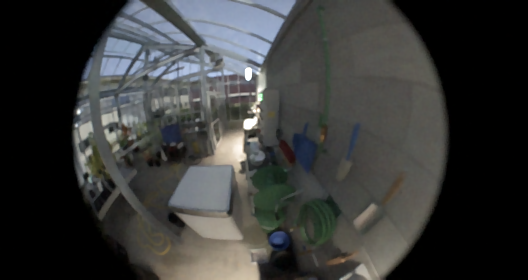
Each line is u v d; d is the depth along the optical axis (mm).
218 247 951
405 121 105
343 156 399
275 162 1730
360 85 261
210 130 3348
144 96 2443
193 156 3422
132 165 2278
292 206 1054
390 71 115
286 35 782
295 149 859
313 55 503
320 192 567
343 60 303
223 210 779
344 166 339
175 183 2114
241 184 2333
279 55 1114
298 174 926
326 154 532
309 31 443
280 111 1387
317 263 349
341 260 156
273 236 1082
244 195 2029
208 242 997
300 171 884
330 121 484
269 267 694
